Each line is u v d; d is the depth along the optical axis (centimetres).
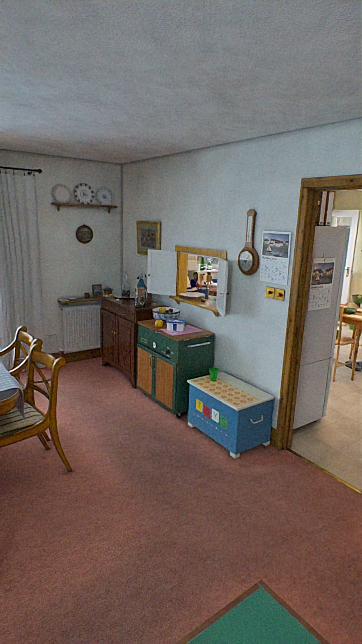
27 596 192.1
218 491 271.6
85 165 462.1
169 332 361.9
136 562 213.3
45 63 173.2
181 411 363.9
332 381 470.3
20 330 334.3
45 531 231.9
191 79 186.2
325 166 264.8
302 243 284.9
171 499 262.2
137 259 482.4
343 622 185.1
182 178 392.4
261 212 314.5
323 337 346.2
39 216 444.9
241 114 243.7
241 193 329.8
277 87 192.9
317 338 341.4
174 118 259.3
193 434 342.7
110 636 175.1
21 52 162.3
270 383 326.8
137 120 268.2
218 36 141.9
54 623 179.8
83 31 141.8
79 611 185.7
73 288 485.3
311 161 273.0
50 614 183.8
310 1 117.4
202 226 375.5
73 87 204.2
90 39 148.0
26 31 143.5
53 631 176.4
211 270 600.7
